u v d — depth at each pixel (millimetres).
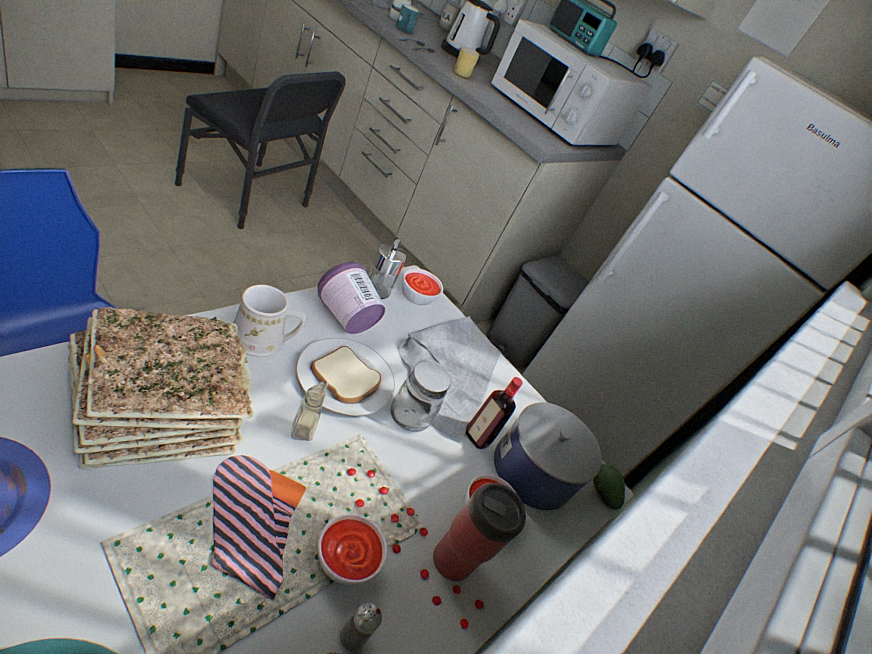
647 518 447
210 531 741
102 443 702
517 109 2109
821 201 1361
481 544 740
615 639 358
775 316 1501
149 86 2994
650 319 1761
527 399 1194
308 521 805
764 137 1414
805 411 684
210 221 2367
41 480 694
